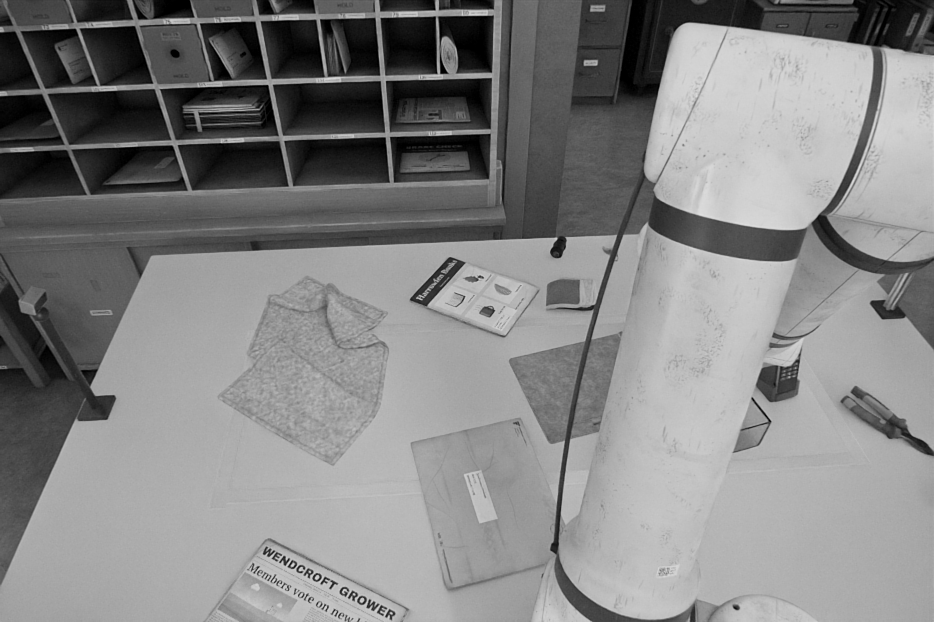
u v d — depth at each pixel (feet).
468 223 6.352
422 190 6.283
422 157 6.782
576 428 4.208
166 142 5.746
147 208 6.186
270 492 3.851
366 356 4.677
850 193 1.558
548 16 6.514
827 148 1.507
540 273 5.420
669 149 1.641
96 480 3.897
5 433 6.951
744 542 3.620
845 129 1.481
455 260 5.481
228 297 5.174
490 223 6.371
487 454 4.042
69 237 6.114
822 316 2.548
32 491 6.417
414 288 5.267
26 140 5.841
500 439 4.128
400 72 5.603
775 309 1.771
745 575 3.475
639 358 1.901
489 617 3.310
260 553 3.531
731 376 1.805
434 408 4.340
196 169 6.235
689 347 1.784
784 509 3.775
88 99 6.043
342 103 6.782
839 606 3.342
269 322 4.939
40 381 7.372
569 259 5.565
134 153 6.995
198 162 6.297
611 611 2.124
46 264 6.408
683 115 1.583
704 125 1.575
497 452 4.054
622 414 1.989
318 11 5.081
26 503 6.314
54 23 4.973
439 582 3.448
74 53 5.514
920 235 1.641
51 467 6.634
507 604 3.361
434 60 6.056
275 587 3.392
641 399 1.915
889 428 4.139
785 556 3.555
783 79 1.511
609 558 2.126
